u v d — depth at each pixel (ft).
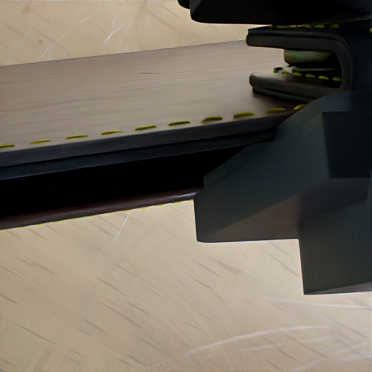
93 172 0.606
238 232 0.320
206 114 0.284
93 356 0.772
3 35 0.709
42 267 0.746
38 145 0.249
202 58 0.558
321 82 0.289
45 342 0.757
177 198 0.536
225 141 0.263
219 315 0.805
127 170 0.606
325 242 0.290
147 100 0.340
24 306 0.746
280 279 0.820
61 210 0.515
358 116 0.226
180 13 0.753
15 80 0.514
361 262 0.266
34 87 0.452
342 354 0.853
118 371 0.782
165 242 0.778
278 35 0.305
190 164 0.613
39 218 0.510
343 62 0.263
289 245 0.818
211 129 0.260
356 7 0.355
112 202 0.524
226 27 0.768
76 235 0.752
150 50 0.713
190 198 0.540
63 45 0.725
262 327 0.821
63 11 0.721
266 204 0.264
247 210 0.280
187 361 0.802
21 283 0.743
